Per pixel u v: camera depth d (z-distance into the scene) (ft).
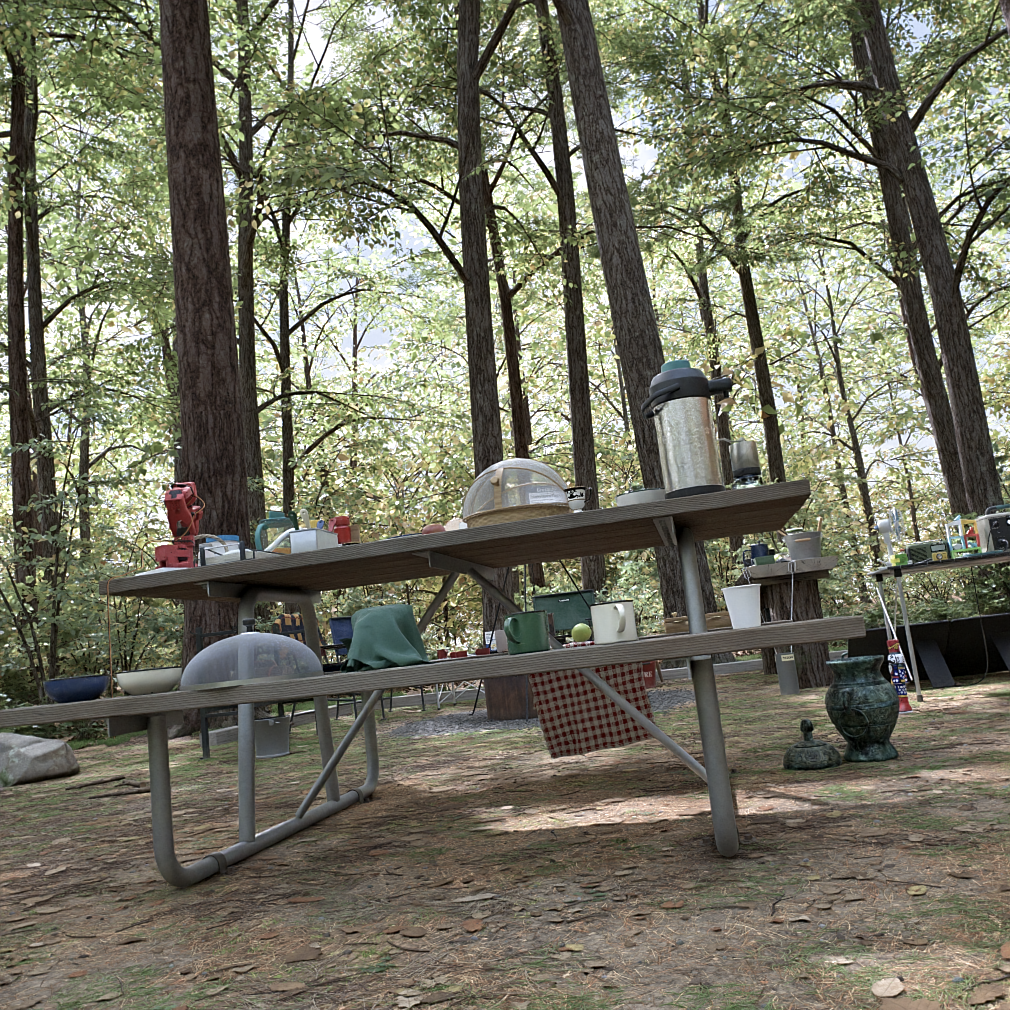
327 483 125.099
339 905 5.359
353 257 106.259
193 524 8.055
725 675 24.542
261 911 5.416
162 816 6.092
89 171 63.889
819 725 11.354
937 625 14.874
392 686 5.412
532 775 9.877
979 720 9.994
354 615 6.108
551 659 5.212
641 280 30.690
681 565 6.891
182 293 27.431
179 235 27.676
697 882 5.007
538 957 4.097
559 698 9.174
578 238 50.852
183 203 27.729
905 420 149.427
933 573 53.211
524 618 5.454
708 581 28.851
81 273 73.955
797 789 7.333
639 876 5.268
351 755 14.334
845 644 34.417
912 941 3.724
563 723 9.146
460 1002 3.651
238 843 7.060
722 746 5.331
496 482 6.814
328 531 8.376
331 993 3.908
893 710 8.245
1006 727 9.224
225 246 28.146
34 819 10.682
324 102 38.805
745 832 6.066
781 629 4.940
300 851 7.116
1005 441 136.270
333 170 34.801
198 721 24.897
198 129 28.154
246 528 26.959
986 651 13.958
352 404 56.507
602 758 10.636
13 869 7.561
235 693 5.644
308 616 8.914
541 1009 3.498
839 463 163.748
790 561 17.353
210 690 5.687
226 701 5.651
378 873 6.086
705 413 6.655
